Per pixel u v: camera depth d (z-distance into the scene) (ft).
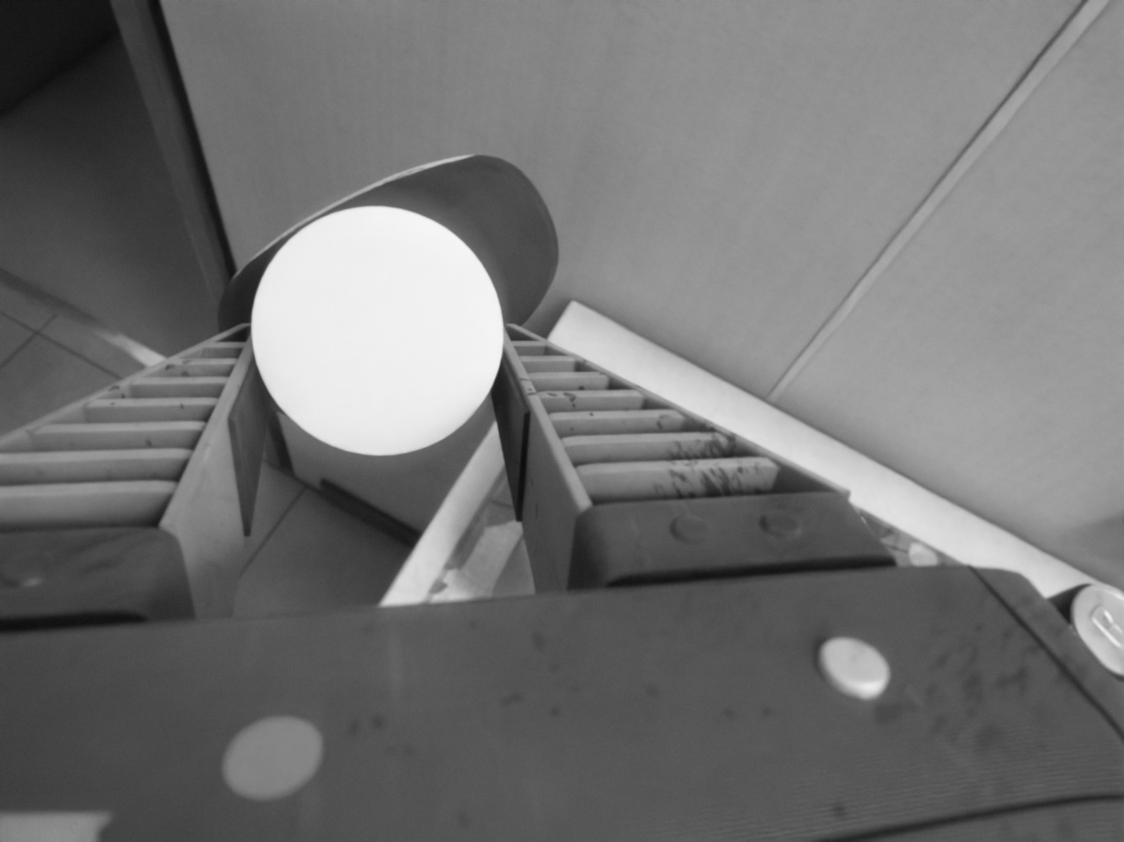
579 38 1.674
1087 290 1.592
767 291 1.990
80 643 0.197
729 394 2.304
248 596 4.620
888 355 1.973
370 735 0.183
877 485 2.258
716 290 2.069
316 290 0.405
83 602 0.234
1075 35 1.255
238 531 0.378
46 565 0.242
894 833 0.173
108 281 5.380
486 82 1.878
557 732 0.188
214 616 0.320
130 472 0.315
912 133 1.506
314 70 2.107
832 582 0.246
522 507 0.420
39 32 5.781
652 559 0.277
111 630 0.201
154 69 2.418
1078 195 1.454
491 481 2.038
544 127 1.905
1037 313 1.686
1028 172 1.464
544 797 0.174
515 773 0.178
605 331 2.323
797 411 2.299
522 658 0.207
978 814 0.180
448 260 0.415
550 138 1.924
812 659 0.217
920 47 1.380
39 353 5.054
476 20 1.755
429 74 1.938
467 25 1.776
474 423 3.292
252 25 2.080
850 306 1.899
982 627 0.236
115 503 0.290
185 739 0.177
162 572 0.255
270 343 0.406
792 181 1.710
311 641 0.205
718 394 2.297
